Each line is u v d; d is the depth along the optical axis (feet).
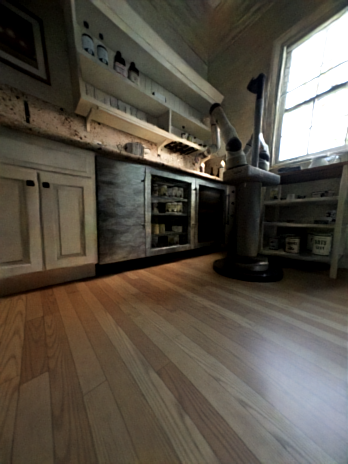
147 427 1.202
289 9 5.970
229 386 1.472
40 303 2.809
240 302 2.897
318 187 5.473
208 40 7.879
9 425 1.253
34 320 2.364
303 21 5.668
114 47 5.382
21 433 1.207
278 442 1.161
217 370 1.612
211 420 1.244
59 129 4.686
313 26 5.526
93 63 4.468
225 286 3.569
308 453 1.128
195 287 3.504
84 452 1.103
